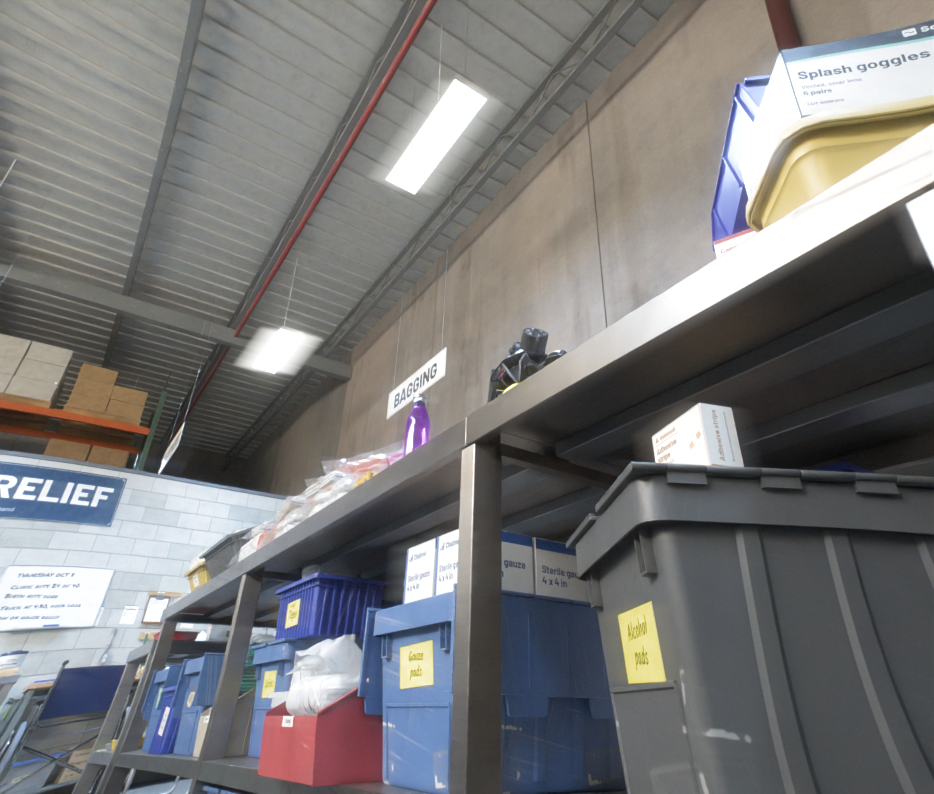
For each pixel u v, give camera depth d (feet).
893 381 3.473
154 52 19.864
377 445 27.897
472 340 22.907
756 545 2.158
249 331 34.236
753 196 2.859
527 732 3.788
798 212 2.383
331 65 19.965
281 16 18.782
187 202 25.605
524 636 3.902
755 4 15.352
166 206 25.839
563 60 19.550
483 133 22.276
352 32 19.127
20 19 19.713
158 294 31.316
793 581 2.129
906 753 1.941
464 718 3.237
